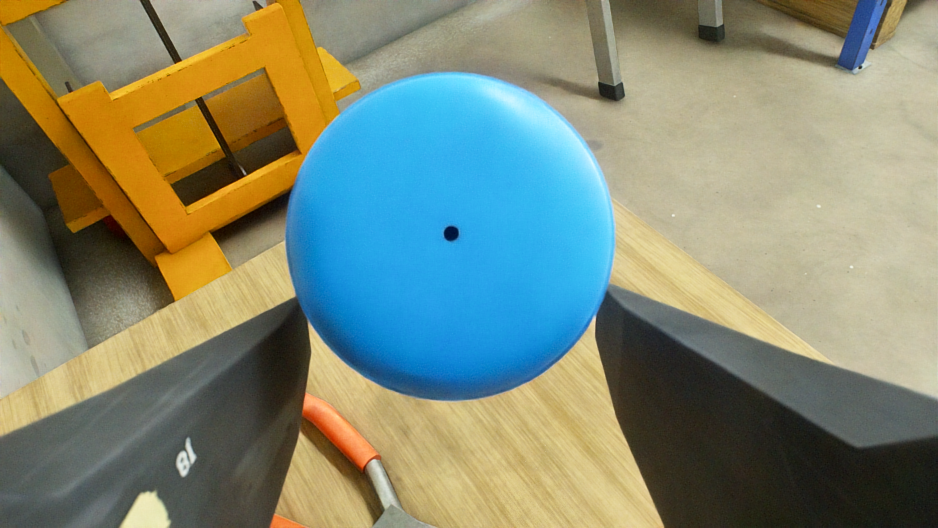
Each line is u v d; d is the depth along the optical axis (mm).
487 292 71
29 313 1206
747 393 62
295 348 94
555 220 71
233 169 1474
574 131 75
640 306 89
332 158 72
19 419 350
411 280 70
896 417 54
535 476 292
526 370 73
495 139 71
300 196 72
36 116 1181
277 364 85
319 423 313
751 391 62
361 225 71
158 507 58
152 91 1214
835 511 52
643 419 86
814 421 54
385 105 72
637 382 87
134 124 1231
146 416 59
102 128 1201
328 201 71
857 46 1623
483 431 310
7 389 944
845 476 50
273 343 84
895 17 1685
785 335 321
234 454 73
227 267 1399
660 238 371
